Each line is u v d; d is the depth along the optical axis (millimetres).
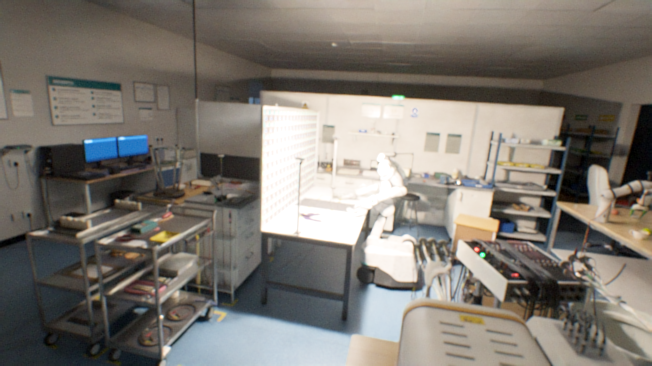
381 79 9859
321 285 3200
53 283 2100
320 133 5254
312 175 4169
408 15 4006
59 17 3876
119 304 2460
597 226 3055
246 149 3572
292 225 2804
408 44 5563
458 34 4728
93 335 2078
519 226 4742
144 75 5291
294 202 3498
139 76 5191
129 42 4928
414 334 759
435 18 4053
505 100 9289
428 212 5165
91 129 4457
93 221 2318
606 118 6088
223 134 3591
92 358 2114
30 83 3644
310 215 3080
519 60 6380
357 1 3621
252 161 3614
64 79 4004
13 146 3428
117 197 4700
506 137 4705
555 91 8214
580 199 6141
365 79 9954
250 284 3136
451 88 9514
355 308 2858
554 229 3853
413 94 9763
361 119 5075
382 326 2636
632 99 5453
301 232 2641
